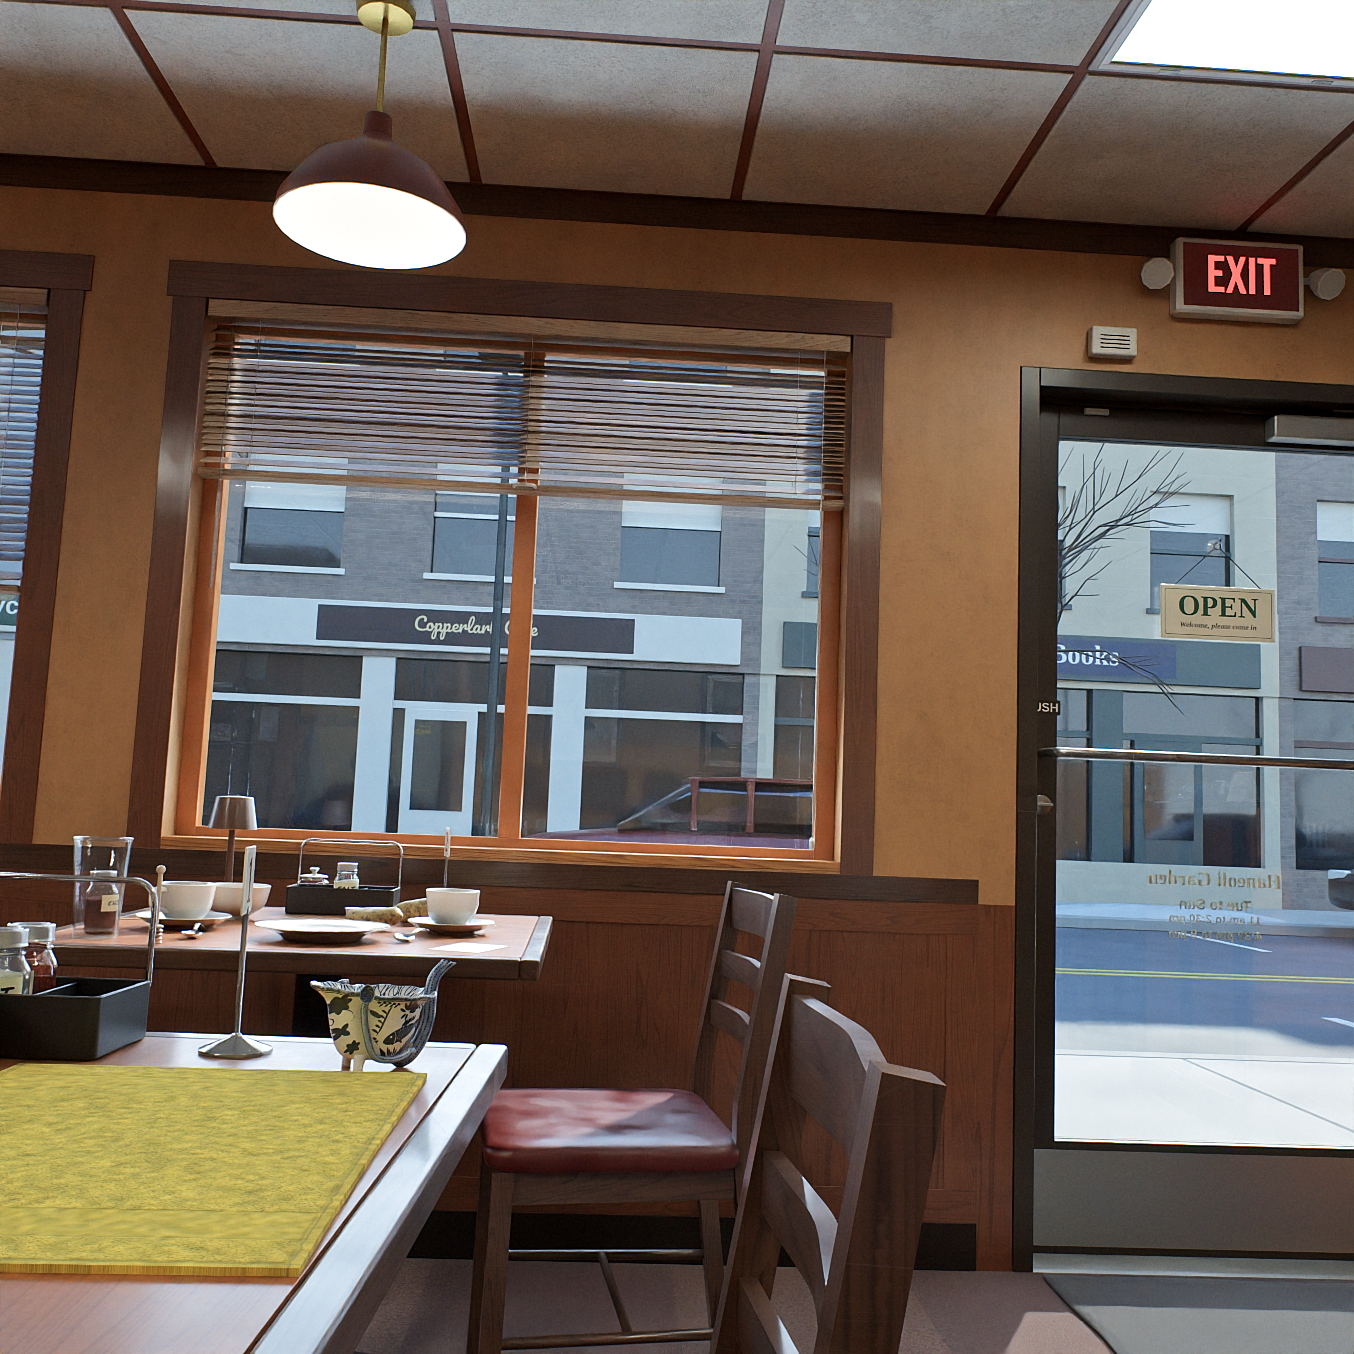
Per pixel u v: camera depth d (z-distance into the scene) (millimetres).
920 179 2876
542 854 2827
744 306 2985
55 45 2493
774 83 2524
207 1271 563
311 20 2385
